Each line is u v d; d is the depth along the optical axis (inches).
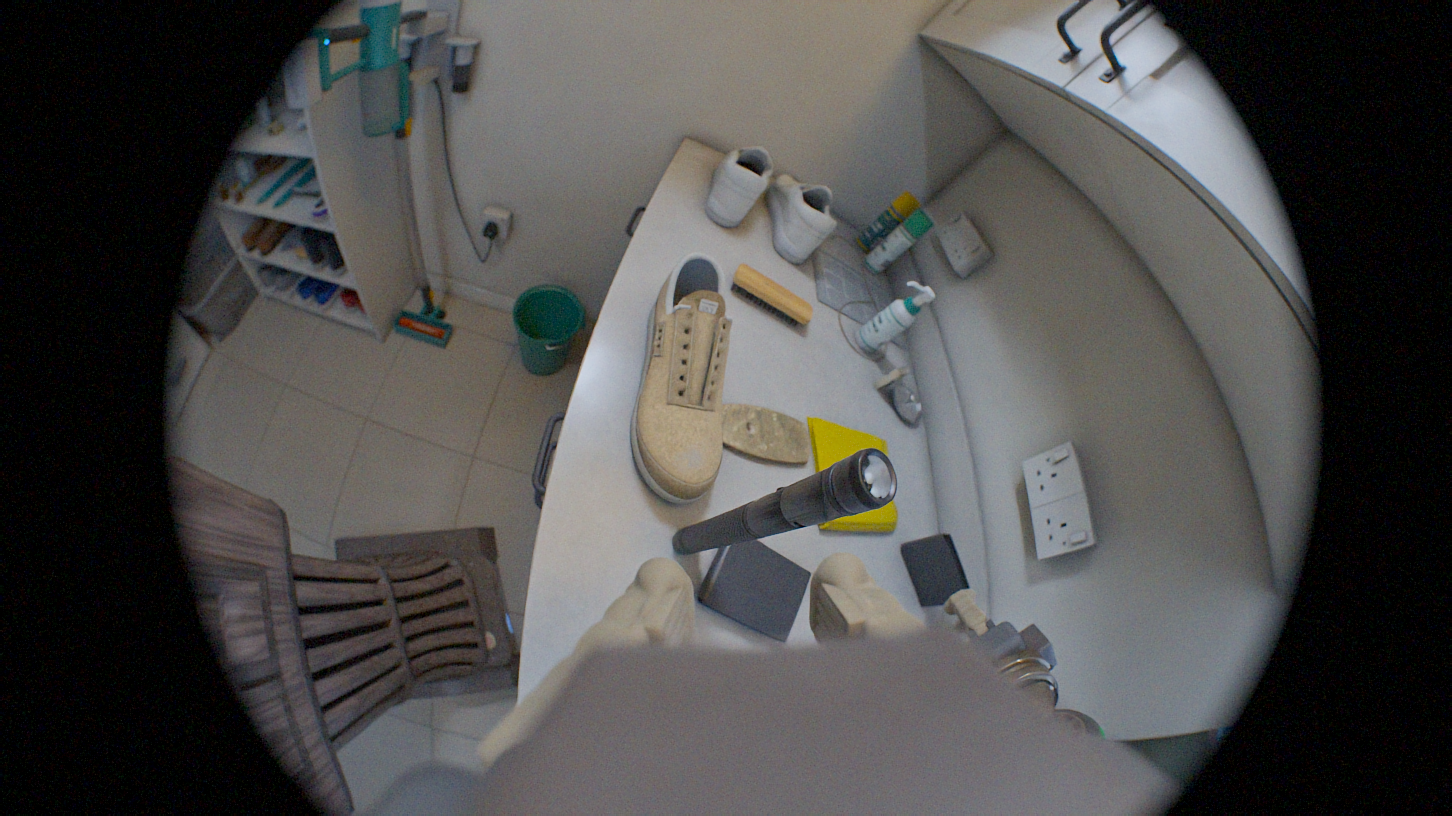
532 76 19.91
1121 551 11.10
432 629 20.36
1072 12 4.23
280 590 4.93
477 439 39.95
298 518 21.72
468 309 44.95
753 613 12.99
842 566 4.39
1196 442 8.49
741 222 24.54
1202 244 4.55
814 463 18.56
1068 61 6.17
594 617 10.89
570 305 44.79
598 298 46.88
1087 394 15.04
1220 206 2.78
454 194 28.85
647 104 24.23
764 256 23.97
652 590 4.18
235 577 2.86
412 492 32.76
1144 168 5.54
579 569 11.36
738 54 20.20
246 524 4.01
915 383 27.31
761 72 21.62
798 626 14.44
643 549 12.83
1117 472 12.49
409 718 20.89
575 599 10.84
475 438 39.85
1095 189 12.16
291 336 26.09
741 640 13.03
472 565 28.44
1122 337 13.19
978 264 23.94
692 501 13.76
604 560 11.95
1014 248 21.13
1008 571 16.91
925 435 25.15
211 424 14.00
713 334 14.45
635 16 16.63
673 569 4.48
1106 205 12.14
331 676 6.33
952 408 23.57
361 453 30.02
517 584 35.96
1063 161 14.16
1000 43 9.34
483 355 44.15
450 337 41.72
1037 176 18.99
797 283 24.49
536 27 15.76
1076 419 15.48
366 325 32.41
